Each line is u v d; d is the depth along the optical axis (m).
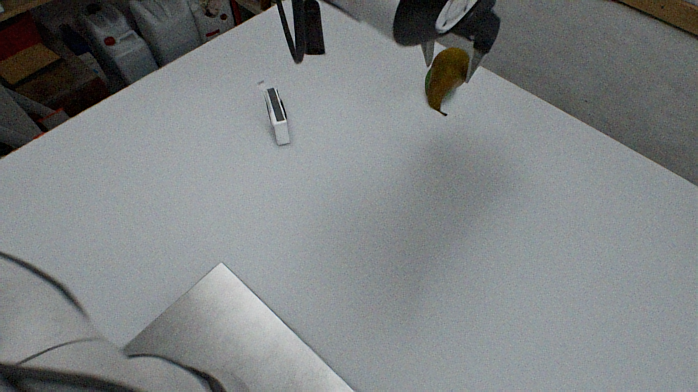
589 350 0.579
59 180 0.693
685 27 1.118
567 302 0.619
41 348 0.191
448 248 0.661
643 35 1.220
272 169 0.732
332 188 0.716
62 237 0.634
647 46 1.232
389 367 0.553
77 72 1.685
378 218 0.686
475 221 0.693
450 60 0.552
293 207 0.689
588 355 0.575
